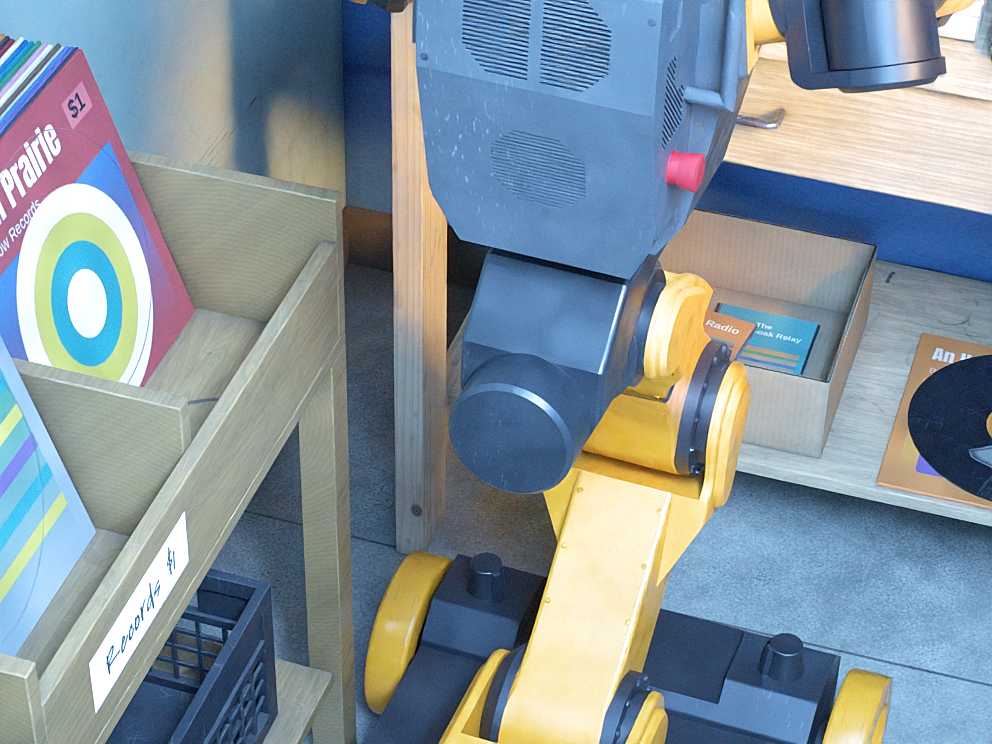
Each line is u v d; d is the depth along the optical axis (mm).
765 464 3058
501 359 2125
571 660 2561
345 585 2765
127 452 2252
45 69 2395
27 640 2209
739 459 3065
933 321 3288
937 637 3111
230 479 2317
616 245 2040
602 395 2121
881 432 3109
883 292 3336
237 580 2654
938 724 2994
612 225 2024
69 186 2392
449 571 2883
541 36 1910
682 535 2592
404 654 2858
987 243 3339
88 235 2416
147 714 2759
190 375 2505
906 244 3381
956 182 2625
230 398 2289
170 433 2220
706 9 1977
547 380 2102
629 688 2550
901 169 2637
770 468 3057
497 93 1956
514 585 2867
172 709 2766
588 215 2025
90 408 2233
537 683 2555
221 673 2552
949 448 3077
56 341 2356
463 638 2833
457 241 3617
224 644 2579
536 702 2546
